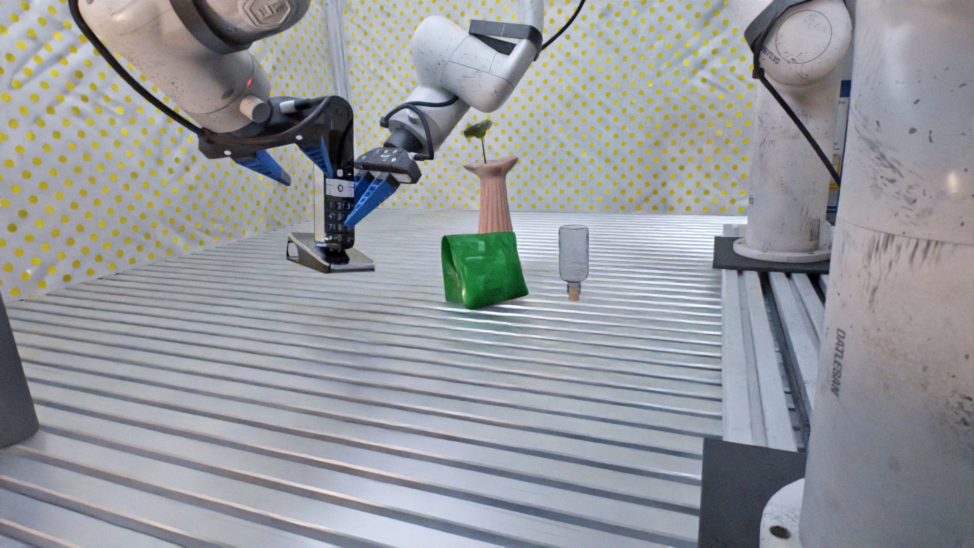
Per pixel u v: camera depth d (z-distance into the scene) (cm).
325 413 49.3
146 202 106.2
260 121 47.7
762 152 72.8
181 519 36.3
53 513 37.4
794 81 63.6
